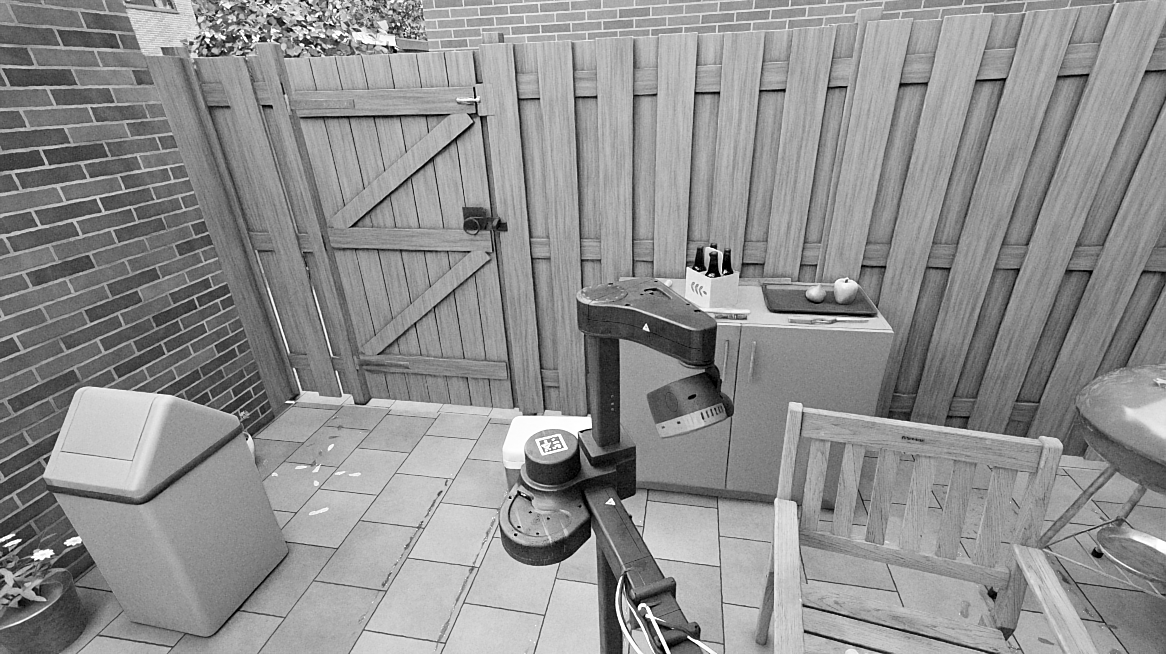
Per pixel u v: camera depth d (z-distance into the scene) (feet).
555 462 2.509
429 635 5.915
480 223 8.010
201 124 8.166
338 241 8.633
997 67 6.084
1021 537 4.144
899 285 7.256
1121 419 4.791
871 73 6.278
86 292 6.758
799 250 7.303
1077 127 6.147
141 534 5.350
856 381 6.318
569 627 5.930
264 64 7.661
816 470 4.540
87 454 5.264
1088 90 5.987
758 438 6.920
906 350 7.735
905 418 8.200
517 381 9.168
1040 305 7.036
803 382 6.453
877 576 6.387
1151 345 7.001
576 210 7.655
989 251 6.867
